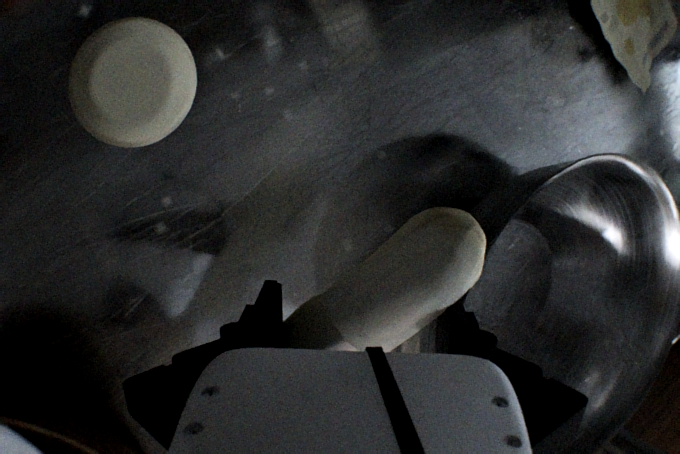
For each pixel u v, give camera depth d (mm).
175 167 300
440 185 360
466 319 203
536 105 376
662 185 303
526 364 181
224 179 311
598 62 391
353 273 224
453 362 165
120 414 315
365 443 123
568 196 364
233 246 320
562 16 370
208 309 322
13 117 261
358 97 328
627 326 377
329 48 316
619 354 375
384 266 214
